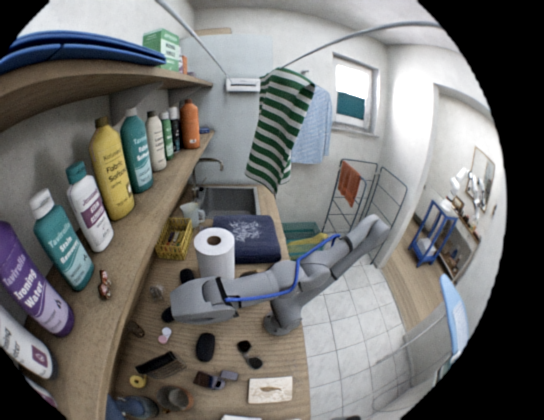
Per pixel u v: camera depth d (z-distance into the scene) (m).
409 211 1.231
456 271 0.965
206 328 0.542
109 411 0.094
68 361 0.103
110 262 0.287
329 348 1.044
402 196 1.325
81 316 0.181
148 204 0.452
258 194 1.290
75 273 0.210
